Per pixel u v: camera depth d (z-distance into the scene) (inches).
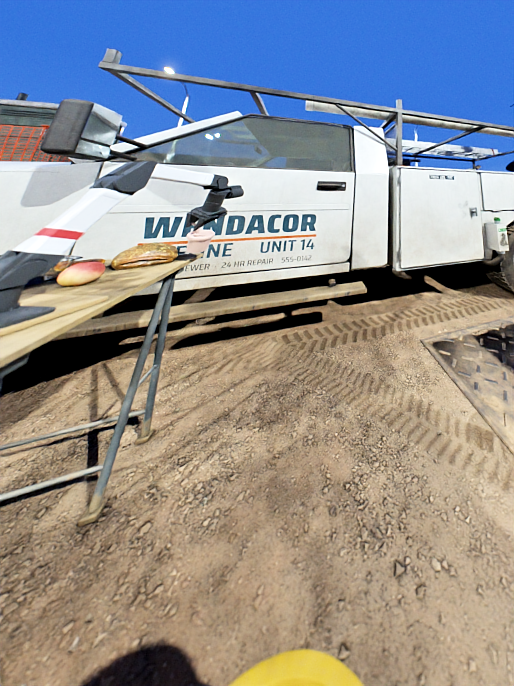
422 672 16.06
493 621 17.99
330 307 69.90
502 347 50.99
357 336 55.20
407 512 24.26
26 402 37.17
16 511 24.27
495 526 23.22
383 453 29.87
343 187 61.12
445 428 33.14
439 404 37.02
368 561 20.98
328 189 59.56
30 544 21.96
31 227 39.91
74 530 22.89
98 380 41.70
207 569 20.49
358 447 30.58
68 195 42.49
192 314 42.36
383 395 38.70
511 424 33.60
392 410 35.97
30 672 16.02
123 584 19.68
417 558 21.15
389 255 66.69
